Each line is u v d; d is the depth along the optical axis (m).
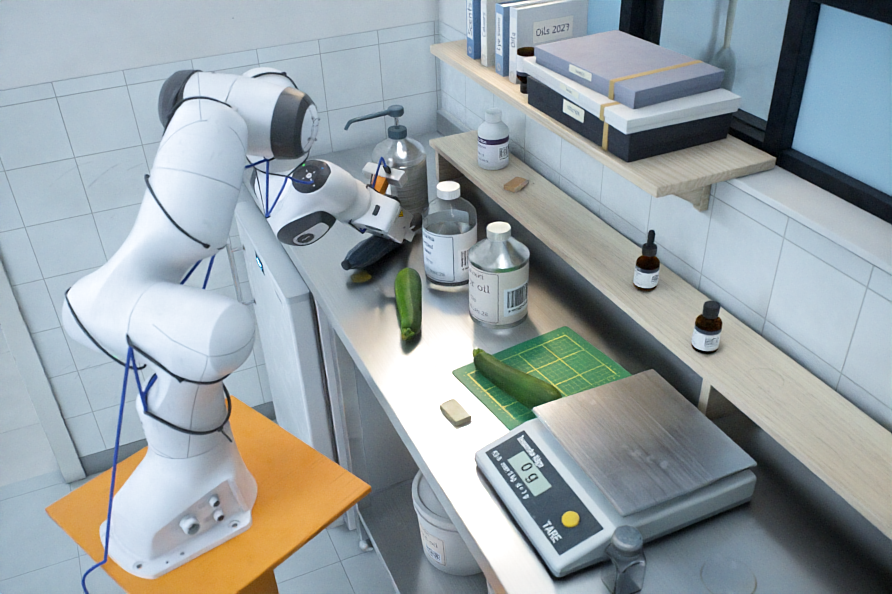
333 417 1.939
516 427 1.212
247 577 1.125
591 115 1.323
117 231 2.068
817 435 1.098
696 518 1.095
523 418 1.289
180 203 1.026
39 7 1.752
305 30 2.000
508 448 1.186
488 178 1.791
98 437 2.355
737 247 1.310
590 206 1.680
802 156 1.255
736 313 1.355
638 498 1.049
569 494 1.099
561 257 1.527
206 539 1.171
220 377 1.044
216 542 1.169
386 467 2.096
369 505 2.051
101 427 2.342
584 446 1.129
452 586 1.852
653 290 1.401
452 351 1.443
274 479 1.274
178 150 1.036
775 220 1.219
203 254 1.065
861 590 1.008
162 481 1.139
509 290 1.445
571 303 1.552
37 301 2.079
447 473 1.202
